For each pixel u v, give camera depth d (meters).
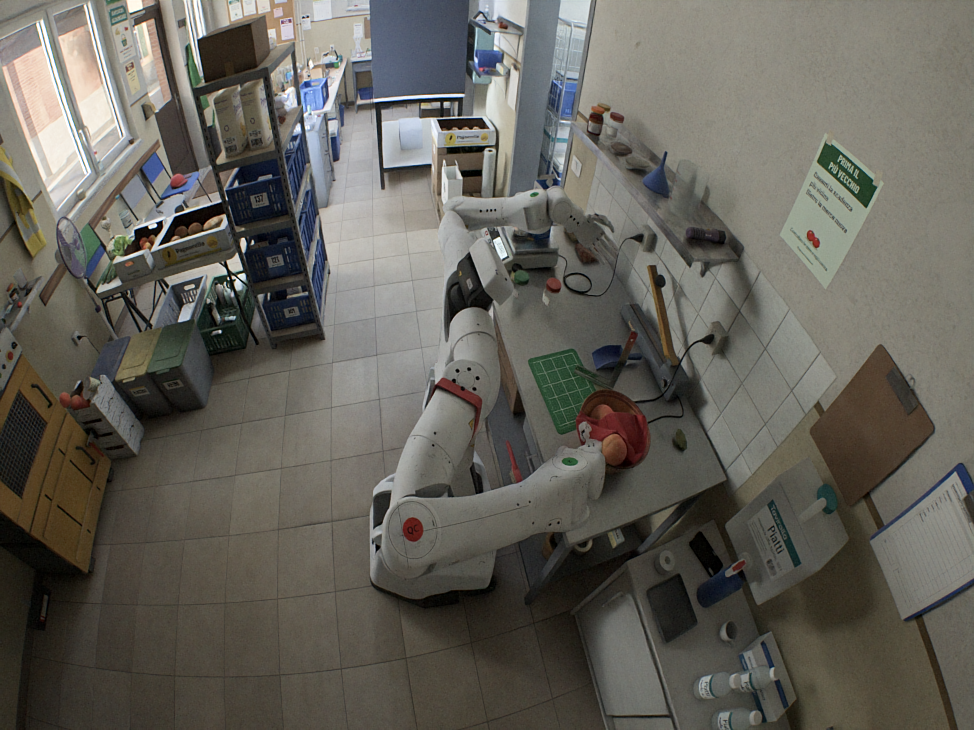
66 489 1.306
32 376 1.120
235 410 2.205
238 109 1.568
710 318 1.238
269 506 1.890
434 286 3.030
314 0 4.354
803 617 0.846
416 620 1.669
